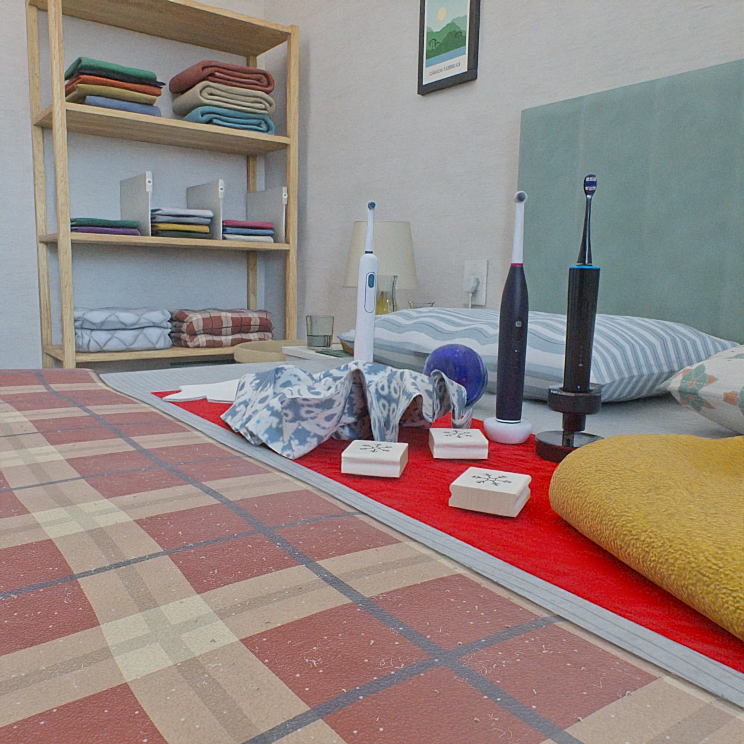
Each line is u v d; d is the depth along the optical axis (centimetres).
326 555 40.1
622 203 135.4
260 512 47.0
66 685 26.8
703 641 33.1
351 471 57.4
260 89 231.5
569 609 36.1
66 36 220.4
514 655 30.1
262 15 259.8
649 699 27.4
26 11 211.1
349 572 37.9
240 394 73.2
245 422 68.2
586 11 146.8
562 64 152.7
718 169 120.0
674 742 24.8
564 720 25.7
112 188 235.1
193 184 252.2
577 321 63.5
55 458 58.2
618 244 136.8
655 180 129.5
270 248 236.5
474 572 39.3
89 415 76.0
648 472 42.2
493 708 26.2
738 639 33.3
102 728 24.4
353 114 218.1
